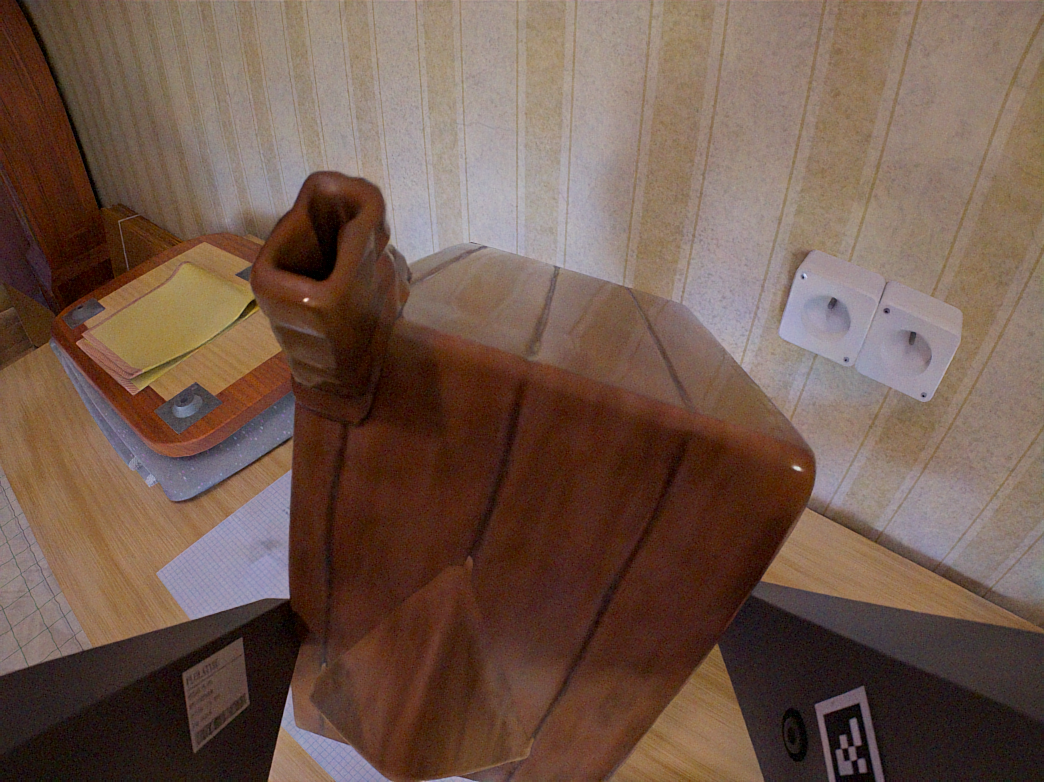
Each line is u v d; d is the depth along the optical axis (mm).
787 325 438
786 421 93
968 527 454
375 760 87
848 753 59
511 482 85
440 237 698
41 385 659
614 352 99
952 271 365
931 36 291
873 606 74
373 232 61
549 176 552
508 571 93
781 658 80
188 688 63
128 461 551
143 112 1074
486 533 90
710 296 515
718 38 382
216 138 919
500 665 104
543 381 77
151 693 55
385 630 101
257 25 687
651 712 109
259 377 583
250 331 644
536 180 564
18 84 1250
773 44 361
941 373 373
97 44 1064
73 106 1400
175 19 805
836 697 63
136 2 857
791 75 366
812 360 482
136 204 1401
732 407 90
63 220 1516
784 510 84
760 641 88
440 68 554
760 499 83
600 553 90
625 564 91
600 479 83
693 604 94
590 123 492
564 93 490
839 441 506
